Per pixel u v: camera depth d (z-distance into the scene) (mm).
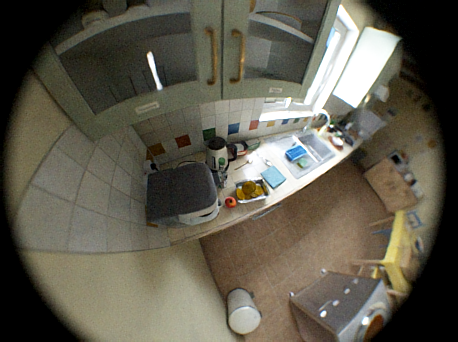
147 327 107
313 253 1088
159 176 367
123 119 207
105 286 102
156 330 117
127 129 414
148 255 301
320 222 1330
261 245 1219
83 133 166
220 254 1163
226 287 932
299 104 974
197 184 352
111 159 277
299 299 655
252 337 528
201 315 339
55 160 89
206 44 153
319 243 1155
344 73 551
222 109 633
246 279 985
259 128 906
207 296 558
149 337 87
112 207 230
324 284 666
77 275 66
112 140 295
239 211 615
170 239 512
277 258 1111
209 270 990
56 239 59
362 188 1634
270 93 314
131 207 320
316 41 168
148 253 307
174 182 354
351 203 1457
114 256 170
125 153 370
